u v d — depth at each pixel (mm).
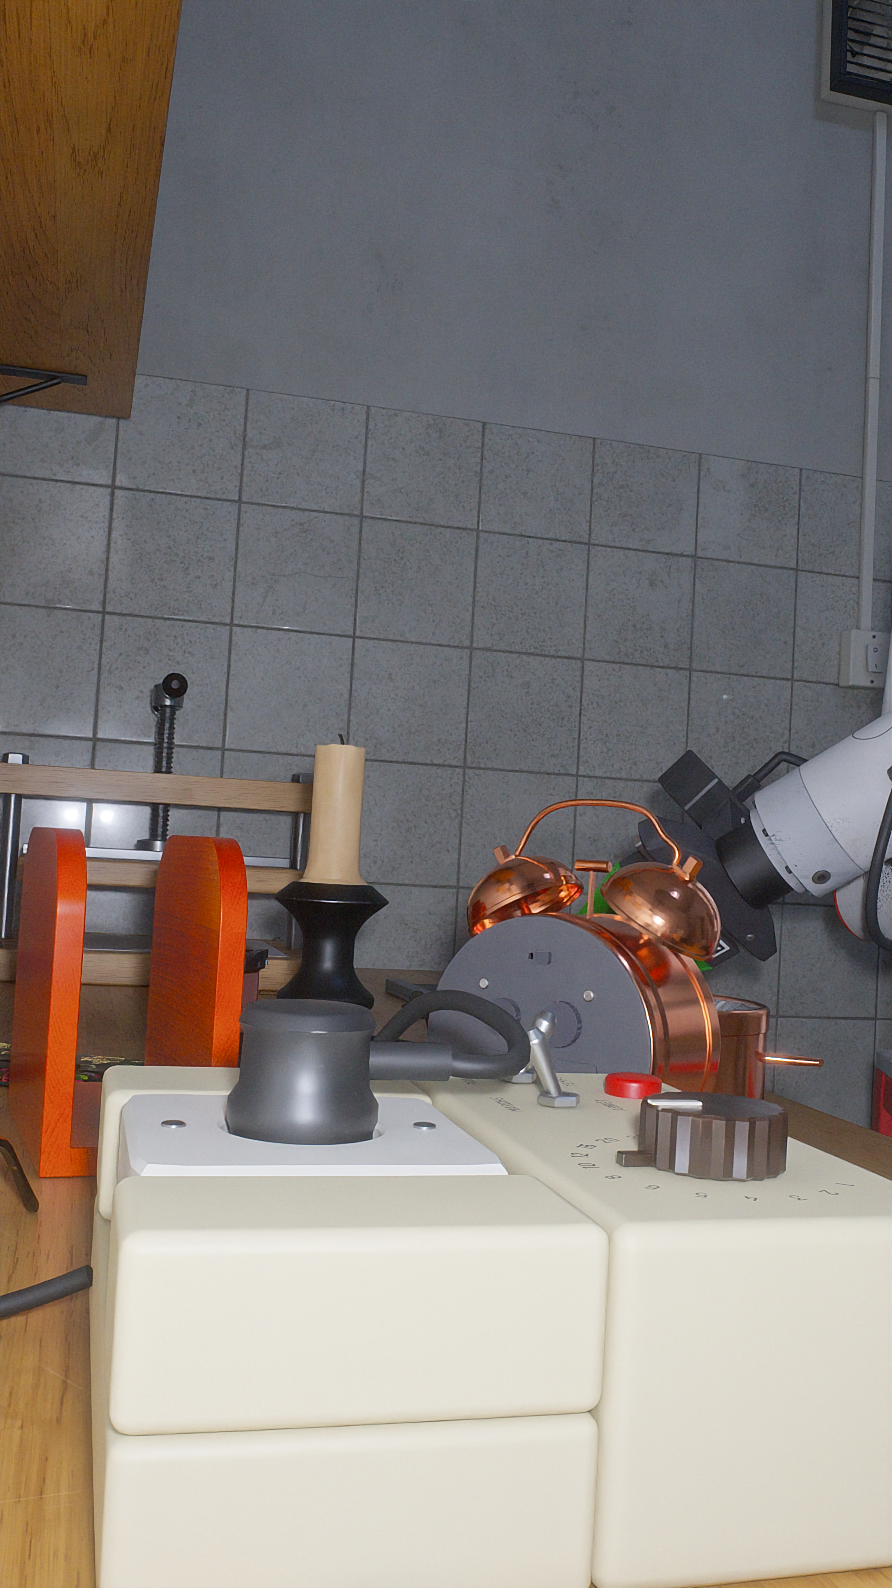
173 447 1641
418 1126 335
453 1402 245
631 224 1809
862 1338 267
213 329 1659
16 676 1585
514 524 1751
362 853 1685
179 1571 232
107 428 1622
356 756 772
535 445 1762
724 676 1821
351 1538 240
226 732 1646
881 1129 1160
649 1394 255
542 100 1782
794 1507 262
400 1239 245
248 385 1668
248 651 1657
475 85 1758
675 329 1820
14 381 1402
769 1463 261
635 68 1819
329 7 1711
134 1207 250
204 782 1383
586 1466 252
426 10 1745
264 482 1669
